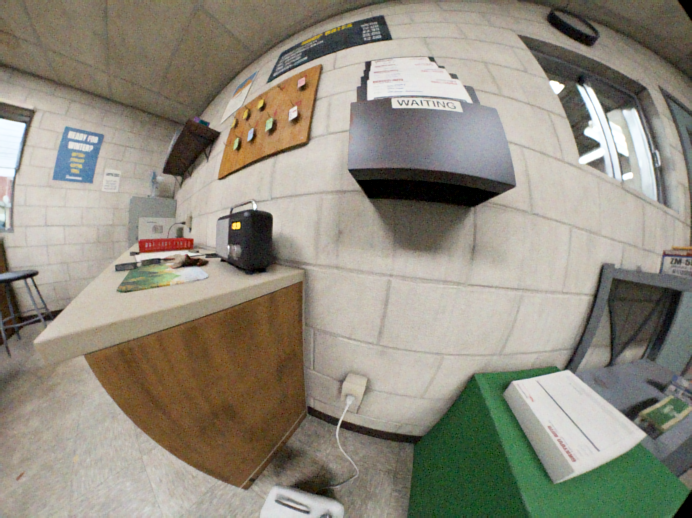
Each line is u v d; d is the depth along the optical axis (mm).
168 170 897
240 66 594
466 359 265
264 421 260
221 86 755
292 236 457
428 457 178
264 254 346
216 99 839
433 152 154
